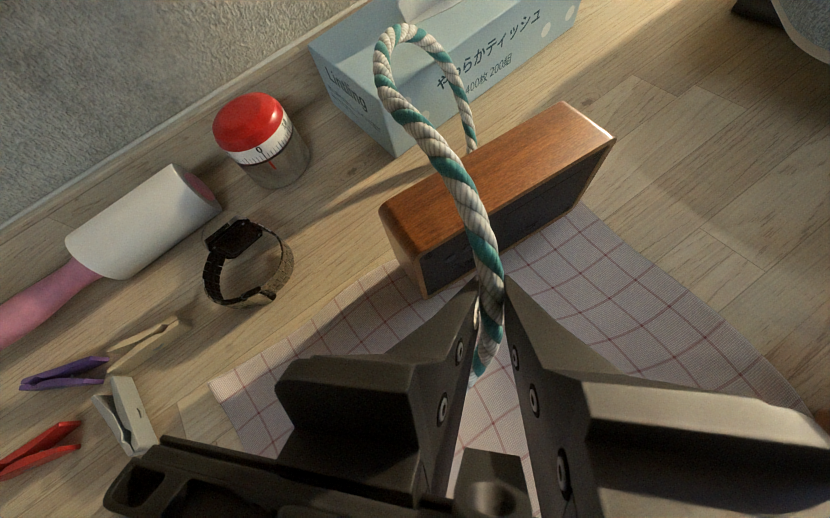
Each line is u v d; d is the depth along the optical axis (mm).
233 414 203
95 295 272
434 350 76
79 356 249
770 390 156
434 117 261
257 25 259
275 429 196
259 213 274
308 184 277
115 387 215
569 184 175
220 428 204
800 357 161
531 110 262
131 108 251
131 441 197
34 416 235
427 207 153
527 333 79
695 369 167
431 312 207
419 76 221
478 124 267
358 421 57
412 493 51
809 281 174
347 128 296
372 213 250
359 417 56
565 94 262
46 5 191
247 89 276
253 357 217
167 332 226
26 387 230
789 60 234
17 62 201
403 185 256
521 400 92
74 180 260
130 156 262
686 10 274
